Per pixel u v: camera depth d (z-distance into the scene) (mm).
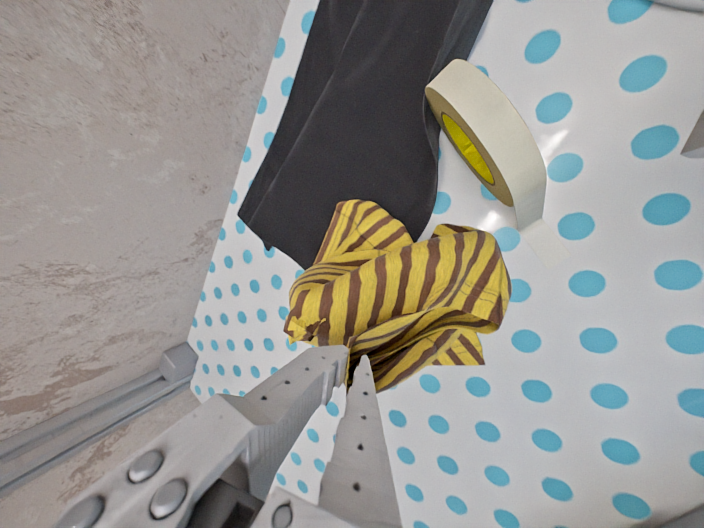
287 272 272
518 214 140
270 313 294
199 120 223
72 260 209
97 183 192
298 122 237
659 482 153
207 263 331
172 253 280
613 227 147
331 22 207
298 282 153
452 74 110
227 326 337
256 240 288
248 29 212
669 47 128
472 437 202
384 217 196
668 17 127
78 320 242
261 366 315
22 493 254
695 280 135
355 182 218
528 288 170
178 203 252
